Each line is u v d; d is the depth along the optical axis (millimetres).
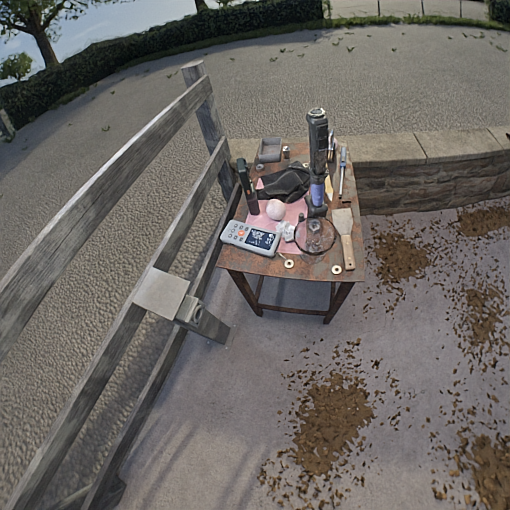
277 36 8323
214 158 1061
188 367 665
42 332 744
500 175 709
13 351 512
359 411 275
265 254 525
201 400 490
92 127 4121
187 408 447
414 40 4423
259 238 566
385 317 647
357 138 1169
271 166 866
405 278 769
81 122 4701
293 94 3119
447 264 691
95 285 1155
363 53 4162
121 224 1666
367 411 259
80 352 684
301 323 785
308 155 864
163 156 2488
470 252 649
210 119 1124
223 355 713
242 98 3433
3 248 1463
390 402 250
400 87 2525
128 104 4842
